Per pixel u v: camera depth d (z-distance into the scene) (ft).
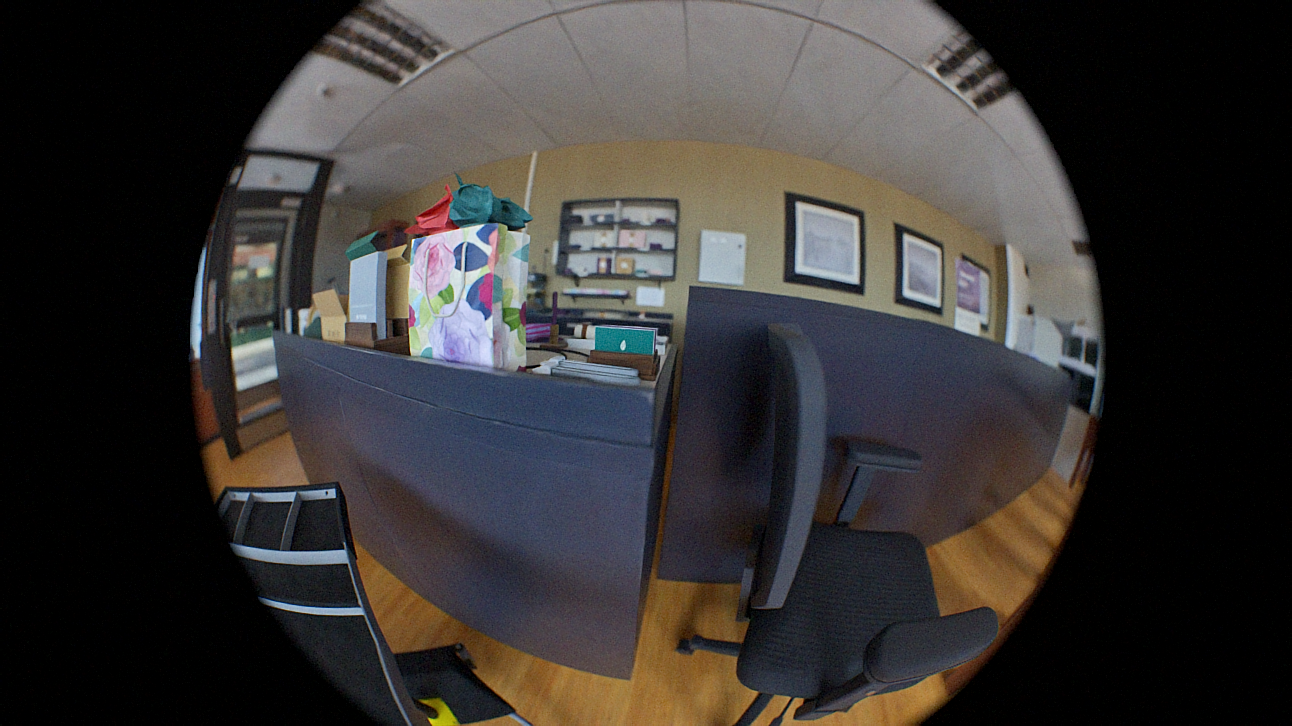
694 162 6.503
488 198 0.913
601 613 1.077
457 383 0.905
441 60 2.058
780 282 6.829
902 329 2.003
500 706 0.727
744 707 1.018
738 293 2.196
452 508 1.064
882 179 5.517
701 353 2.329
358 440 1.161
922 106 1.922
